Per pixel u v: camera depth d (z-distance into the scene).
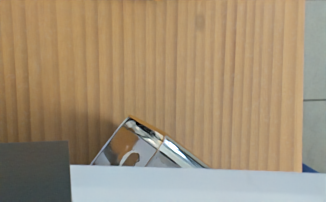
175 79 0.274
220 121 0.279
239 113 0.280
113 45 0.269
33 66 0.265
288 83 0.282
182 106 0.276
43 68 0.265
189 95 0.276
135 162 0.256
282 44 0.279
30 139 0.268
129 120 0.252
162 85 0.274
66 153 0.053
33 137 0.268
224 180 0.052
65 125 0.270
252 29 0.276
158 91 0.274
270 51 0.279
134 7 0.268
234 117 0.280
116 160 0.255
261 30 0.277
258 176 0.054
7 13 0.261
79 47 0.267
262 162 0.284
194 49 0.274
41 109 0.267
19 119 0.267
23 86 0.265
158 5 0.269
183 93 0.275
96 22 0.266
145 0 0.268
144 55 0.271
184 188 0.050
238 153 0.282
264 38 0.278
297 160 0.287
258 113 0.281
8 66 0.263
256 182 0.052
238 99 0.279
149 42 0.271
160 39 0.271
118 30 0.268
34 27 0.263
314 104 1.235
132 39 0.269
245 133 0.282
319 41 1.221
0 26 0.261
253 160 0.284
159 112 0.275
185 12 0.271
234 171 0.055
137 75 0.272
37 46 0.264
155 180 0.052
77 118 0.270
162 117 0.275
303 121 1.236
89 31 0.266
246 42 0.277
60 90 0.268
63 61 0.266
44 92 0.267
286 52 0.280
